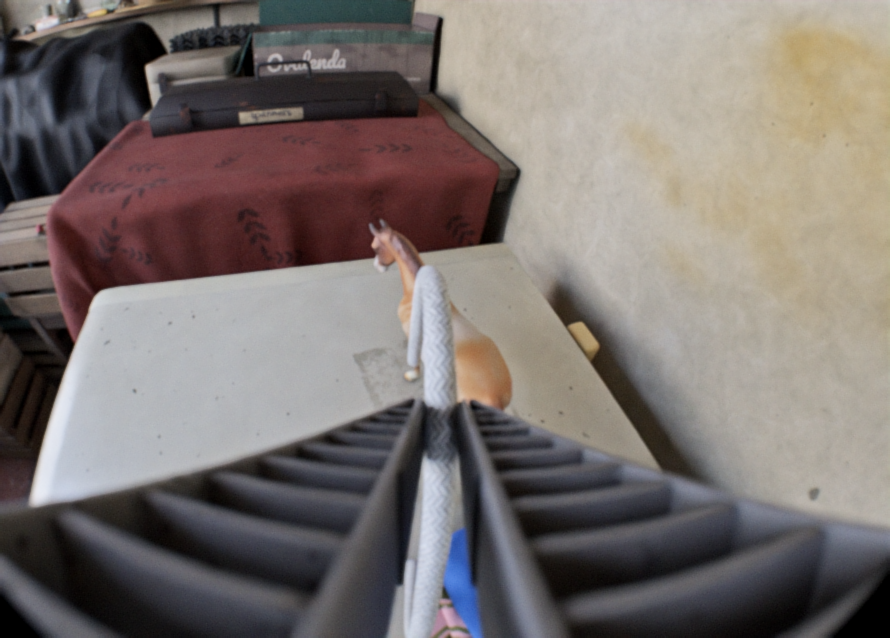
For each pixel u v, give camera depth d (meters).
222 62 0.871
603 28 0.458
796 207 0.250
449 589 0.185
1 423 0.599
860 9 0.152
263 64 0.777
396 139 0.774
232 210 0.564
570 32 0.526
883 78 0.151
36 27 0.945
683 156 0.375
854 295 0.197
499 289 0.492
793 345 0.254
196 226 0.555
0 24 0.876
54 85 0.742
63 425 0.236
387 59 1.022
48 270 0.708
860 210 0.190
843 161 0.200
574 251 0.599
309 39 0.906
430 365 0.109
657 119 0.403
